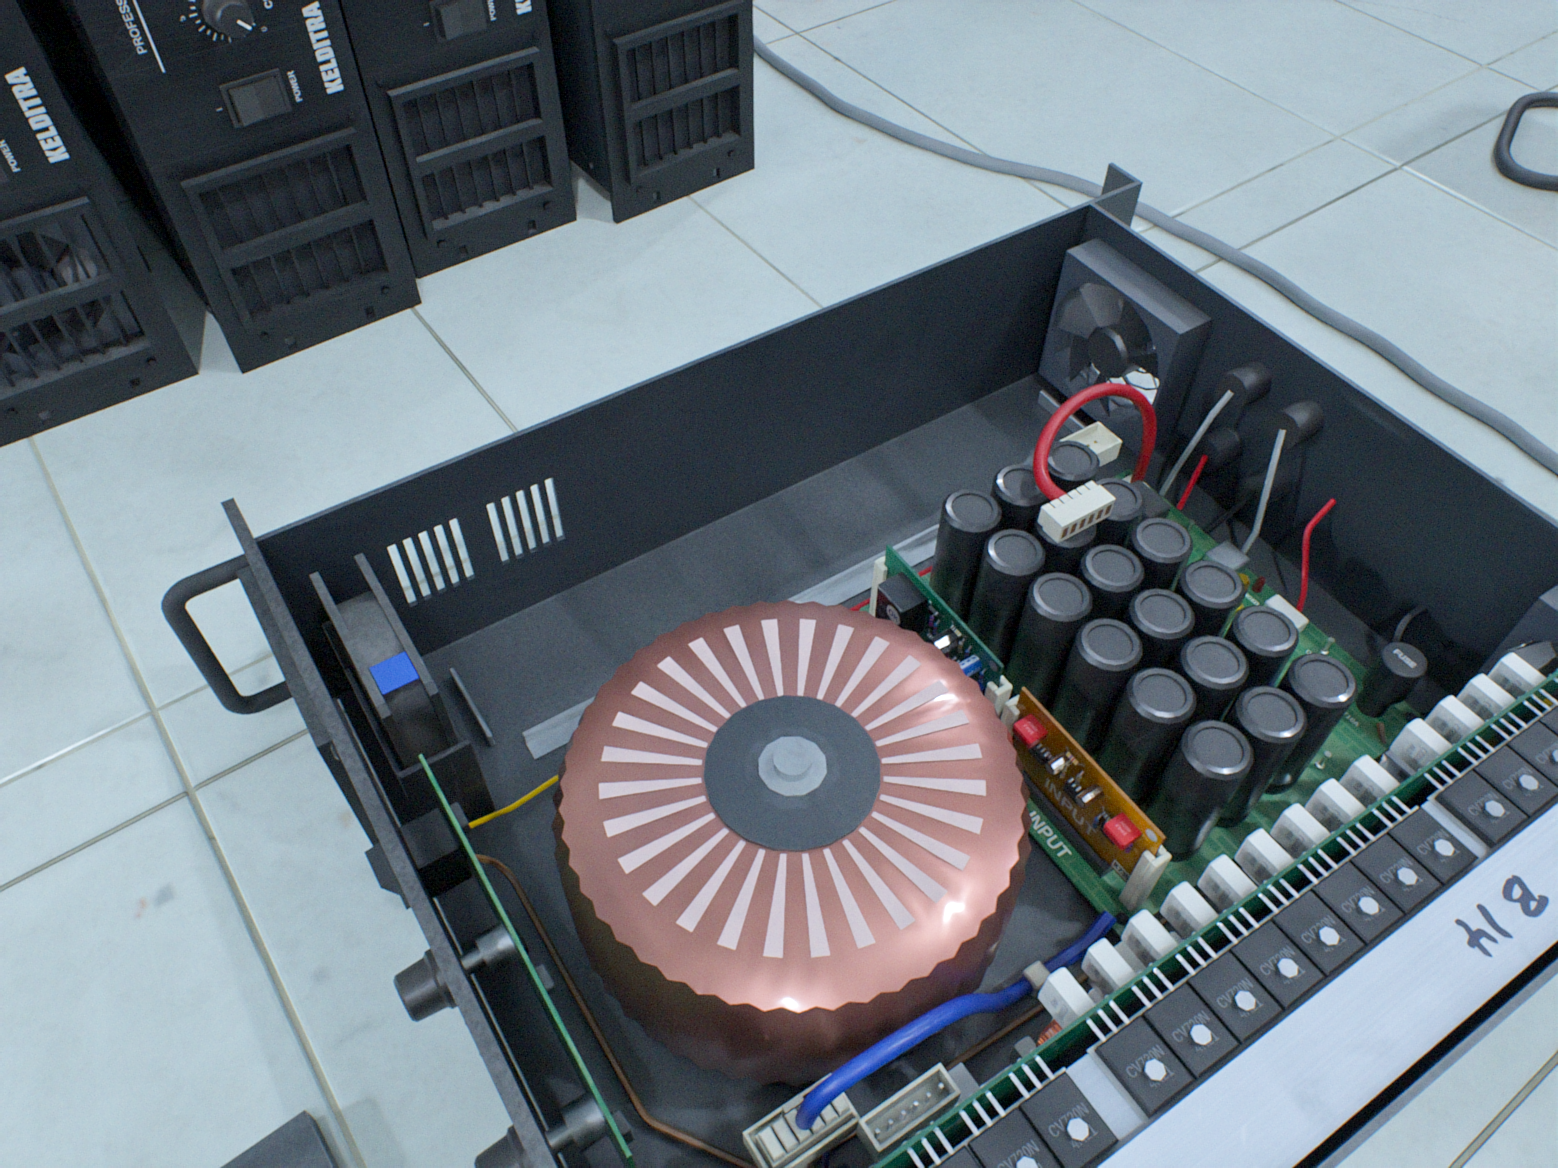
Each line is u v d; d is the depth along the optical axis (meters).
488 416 0.797
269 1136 0.491
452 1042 0.530
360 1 0.739
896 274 0.901
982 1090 0.397
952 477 0.747
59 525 0.731
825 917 0.450
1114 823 0.519
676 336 0.852
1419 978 0.421
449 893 0.566
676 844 0.470
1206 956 0.483
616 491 0.653
